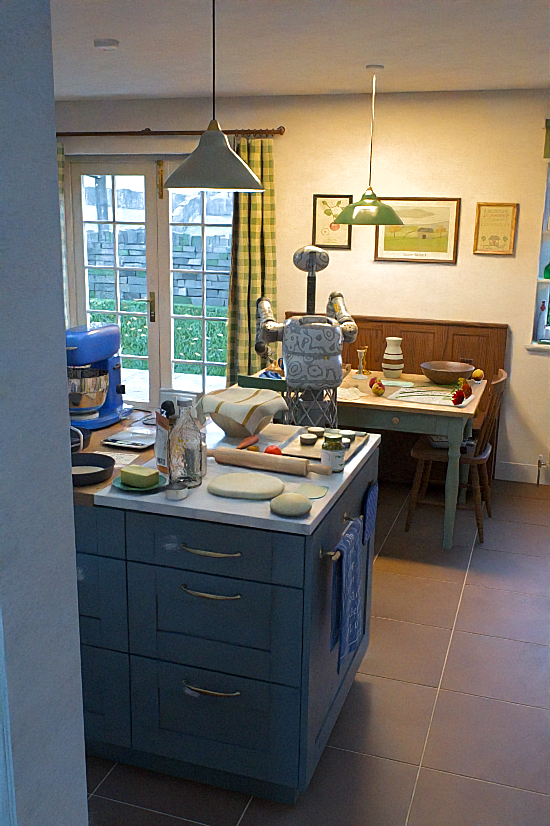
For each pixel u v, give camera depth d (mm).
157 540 2208
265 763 2262
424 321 5148
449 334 5129
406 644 3236
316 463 2511
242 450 2461
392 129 5002
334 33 3340
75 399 2777
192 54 3853
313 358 3546
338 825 2276
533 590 3722
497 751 2602
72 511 963
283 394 4055
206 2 2876
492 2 2803
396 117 4979
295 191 5280
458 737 2668
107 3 2917
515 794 2410
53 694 961
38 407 878
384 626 3373
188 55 3880
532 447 5170
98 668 2374
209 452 2499
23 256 828
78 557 2306
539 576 3867
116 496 2193
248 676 2215
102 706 2411
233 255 5362
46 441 898
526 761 2557
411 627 3369
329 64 4048
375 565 3954
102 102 5563
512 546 4210
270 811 2324
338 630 2278
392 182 5074
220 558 2158
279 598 2129
